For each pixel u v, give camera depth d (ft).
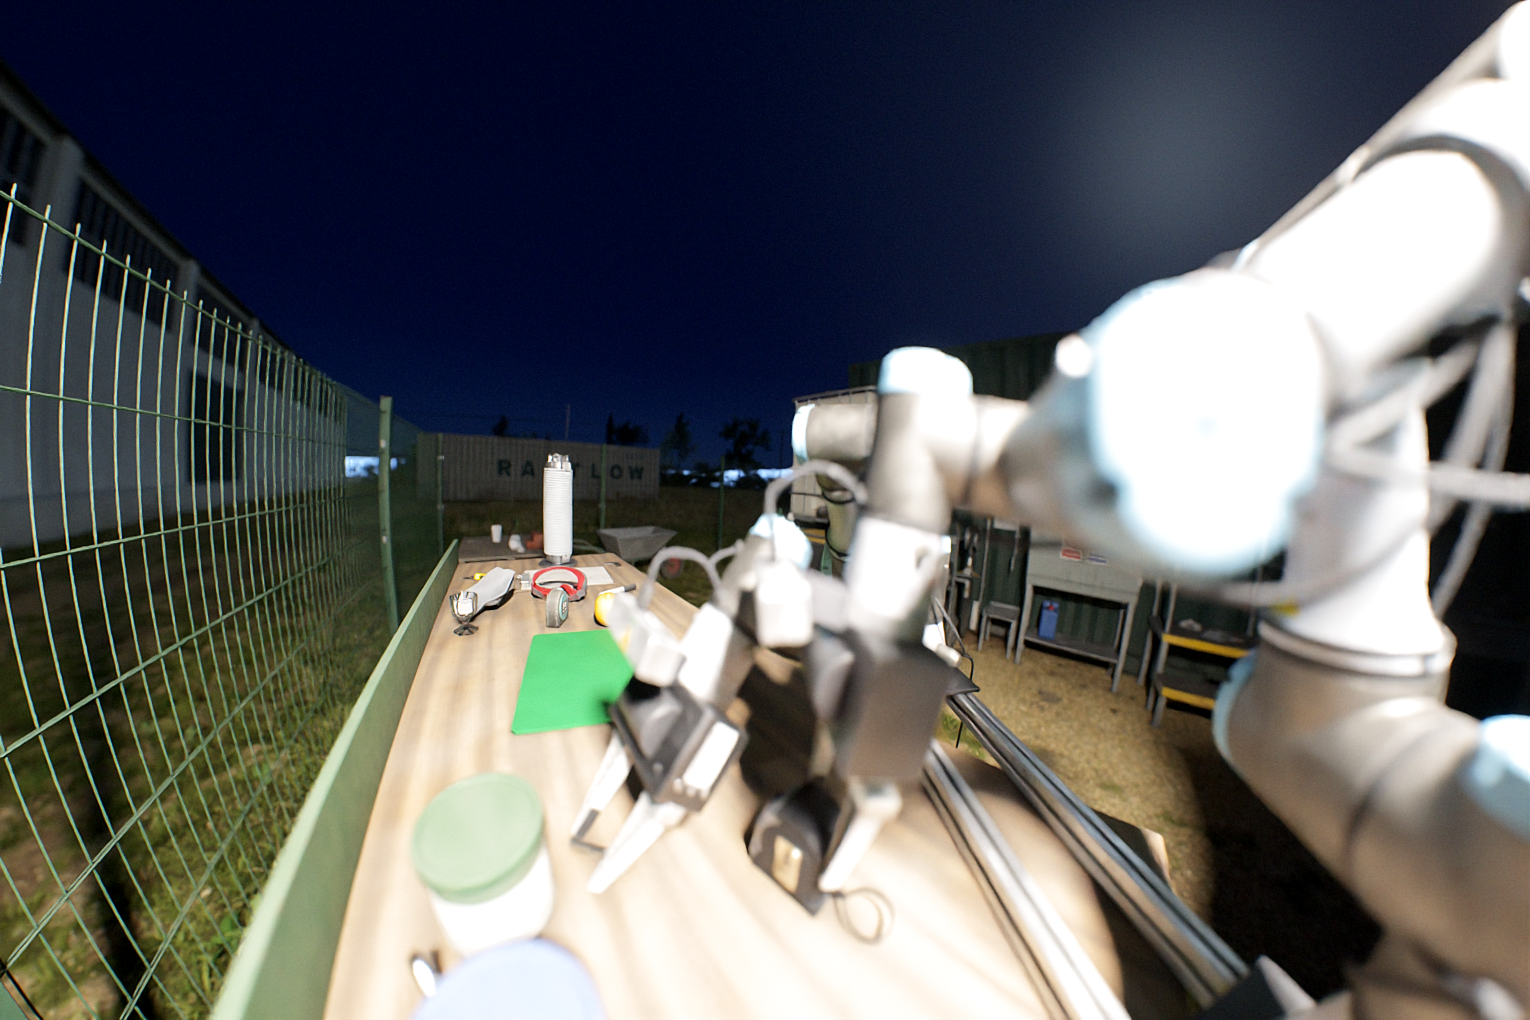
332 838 0.454
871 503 0.681
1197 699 3.978
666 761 0.739
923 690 0.558
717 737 0.784
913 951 0.584
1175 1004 0.290
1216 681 5.292
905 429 0.631
